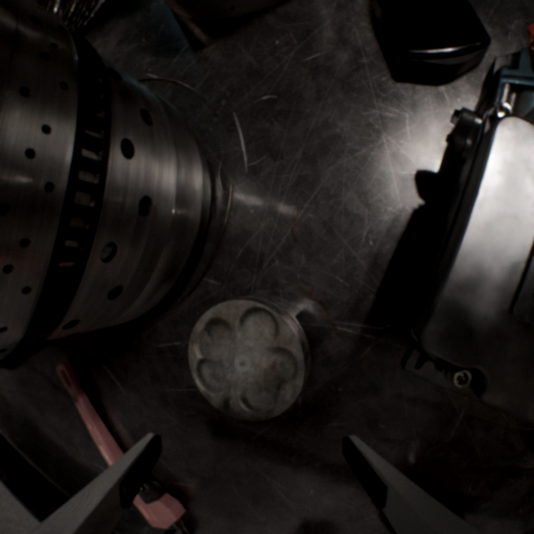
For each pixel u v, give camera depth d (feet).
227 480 0.966
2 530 0.880
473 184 0.378
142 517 1.106
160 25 1.003
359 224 0.825
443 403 0.767
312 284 0.866
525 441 0.687
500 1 0.648
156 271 0.756
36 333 0.507
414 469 0.789
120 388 1.084
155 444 0.266
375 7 0.737
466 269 0.367
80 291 0.553
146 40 1.023
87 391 1.145
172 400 1.014
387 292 0.809
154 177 0.641
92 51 0.484
